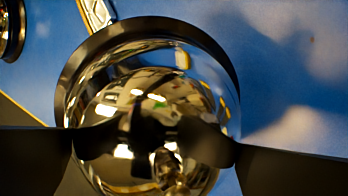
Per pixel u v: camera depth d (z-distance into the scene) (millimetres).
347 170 54
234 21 156
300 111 150
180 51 103
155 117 89
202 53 108
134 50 101
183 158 94
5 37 248
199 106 92
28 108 286
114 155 91
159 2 176
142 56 98
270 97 157
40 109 273
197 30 122
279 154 81
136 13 187
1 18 239
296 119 152
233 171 180
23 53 269
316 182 64
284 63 148
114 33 114
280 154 80
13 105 1789
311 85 143
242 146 107
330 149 145
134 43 102
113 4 195
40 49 251
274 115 158
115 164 92
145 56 97
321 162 63
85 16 199
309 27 136
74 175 1583
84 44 114
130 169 93
